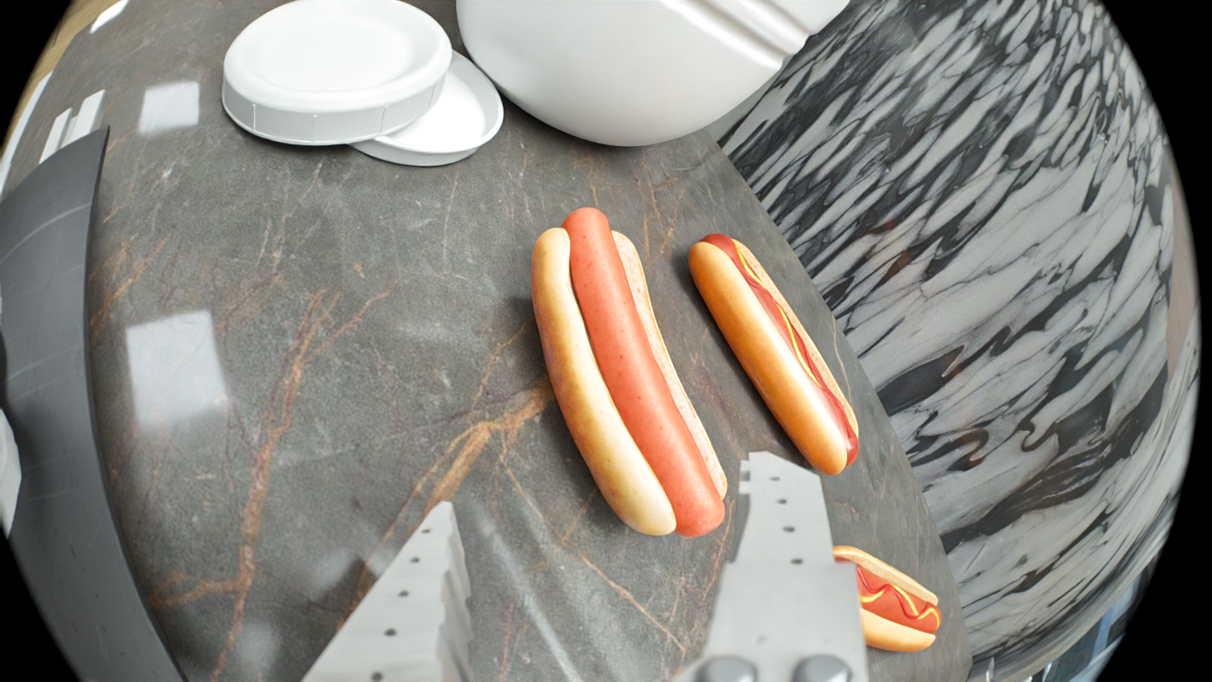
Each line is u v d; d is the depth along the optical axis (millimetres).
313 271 167
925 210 320
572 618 157
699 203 350
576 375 177
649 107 244
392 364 169
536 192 257
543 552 165
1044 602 243
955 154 291
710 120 277
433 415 168
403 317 180
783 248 398
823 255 389
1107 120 150
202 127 160
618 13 197
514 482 173
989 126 262
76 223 73
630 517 165
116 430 98
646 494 160
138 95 140
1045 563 253
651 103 241
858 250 367
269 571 113
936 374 336
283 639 104
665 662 165
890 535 293
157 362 117
